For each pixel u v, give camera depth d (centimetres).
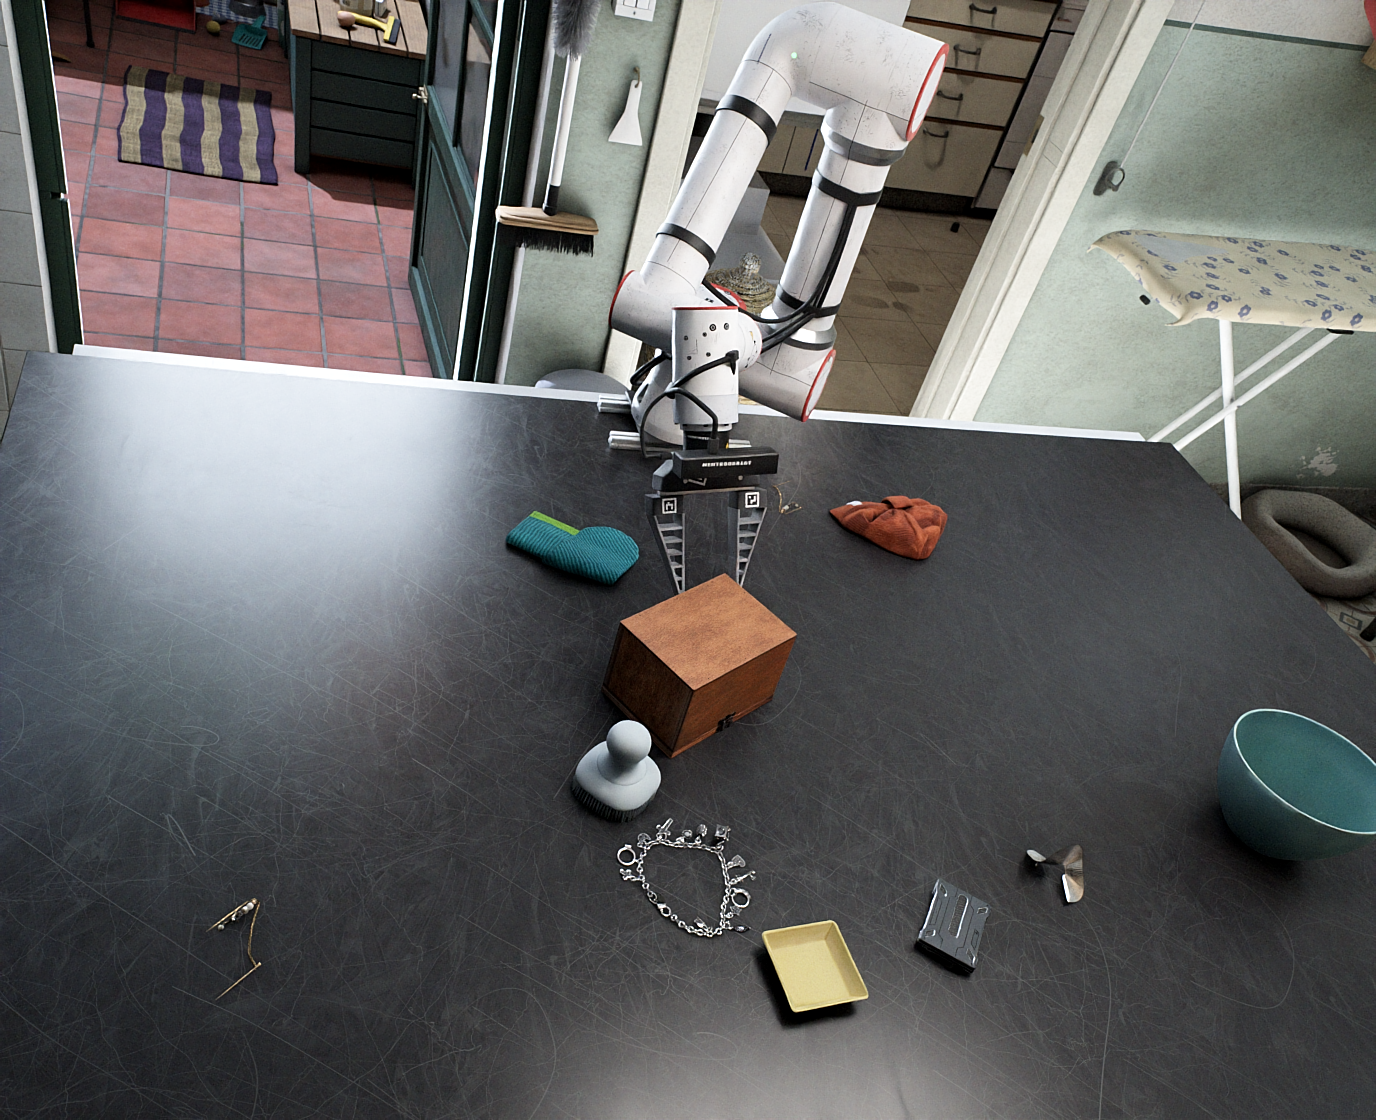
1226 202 312.7
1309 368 358.5
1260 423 368.7
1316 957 144.4
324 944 115.7
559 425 190.6
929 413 342.2
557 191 260.8
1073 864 143.5
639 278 155.7
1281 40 287.6
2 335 258.6
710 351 143.0
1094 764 159.9
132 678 134.1
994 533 196.4
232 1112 103.5
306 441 172.4
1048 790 154.1
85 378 171.5
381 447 175.4
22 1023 105.5
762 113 157.4
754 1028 119.4
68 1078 103.1
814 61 156.4
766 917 129.2
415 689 141.8
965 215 537.4
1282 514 382.1
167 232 366.3
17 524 147.8
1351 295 297.7
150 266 350.3
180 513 155.4
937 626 174.2
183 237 366.4
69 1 469.8
